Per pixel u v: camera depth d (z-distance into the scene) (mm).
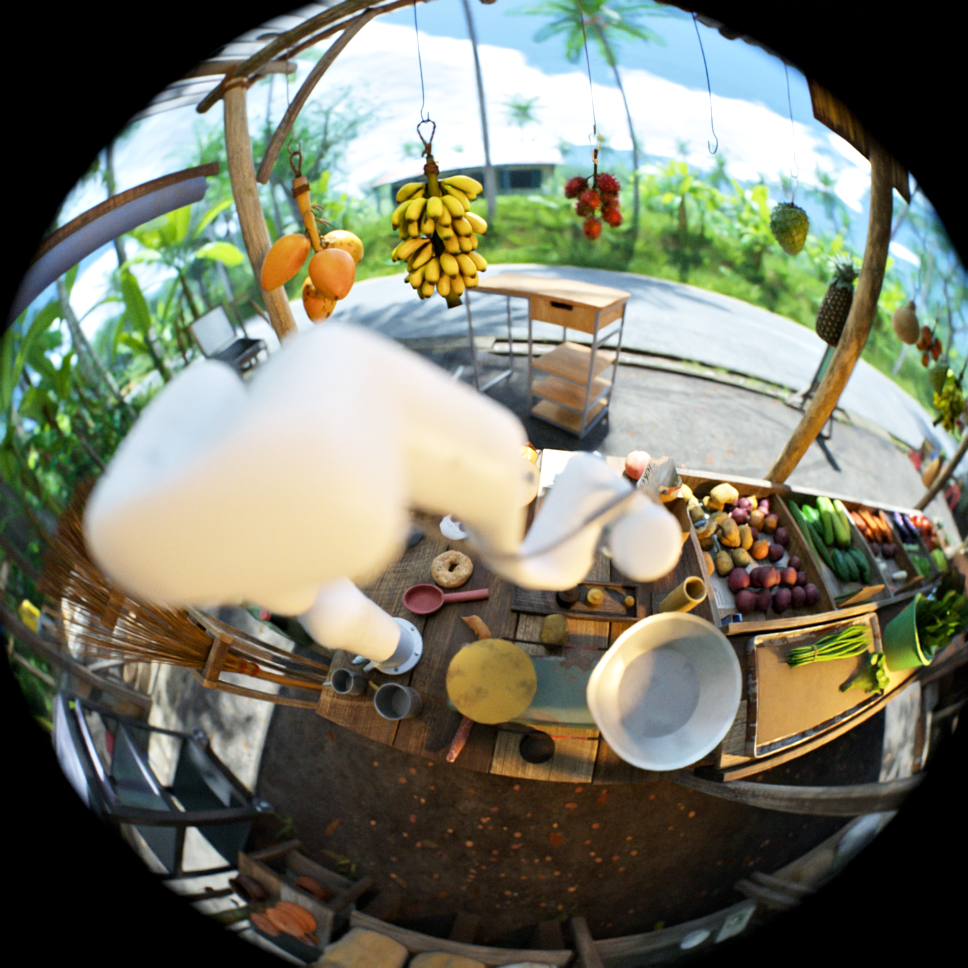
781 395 2484
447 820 732
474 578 661
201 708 891
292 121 229
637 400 2440
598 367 1907
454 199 417
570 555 282
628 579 628
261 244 495
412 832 675
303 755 874
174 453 93
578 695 423
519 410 2402
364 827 661
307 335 113
